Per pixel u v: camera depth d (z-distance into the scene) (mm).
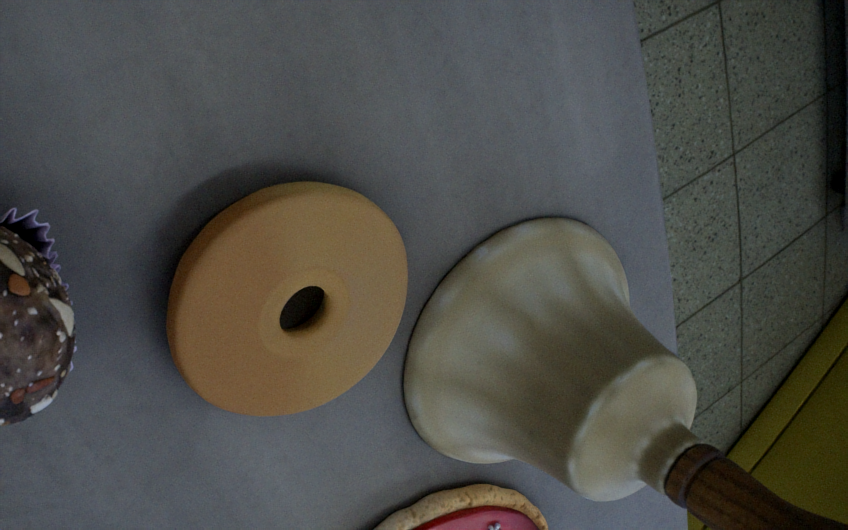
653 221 247
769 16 1278
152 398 197
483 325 214
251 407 195
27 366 139
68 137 160
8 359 135
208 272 174
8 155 156
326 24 173
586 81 211
